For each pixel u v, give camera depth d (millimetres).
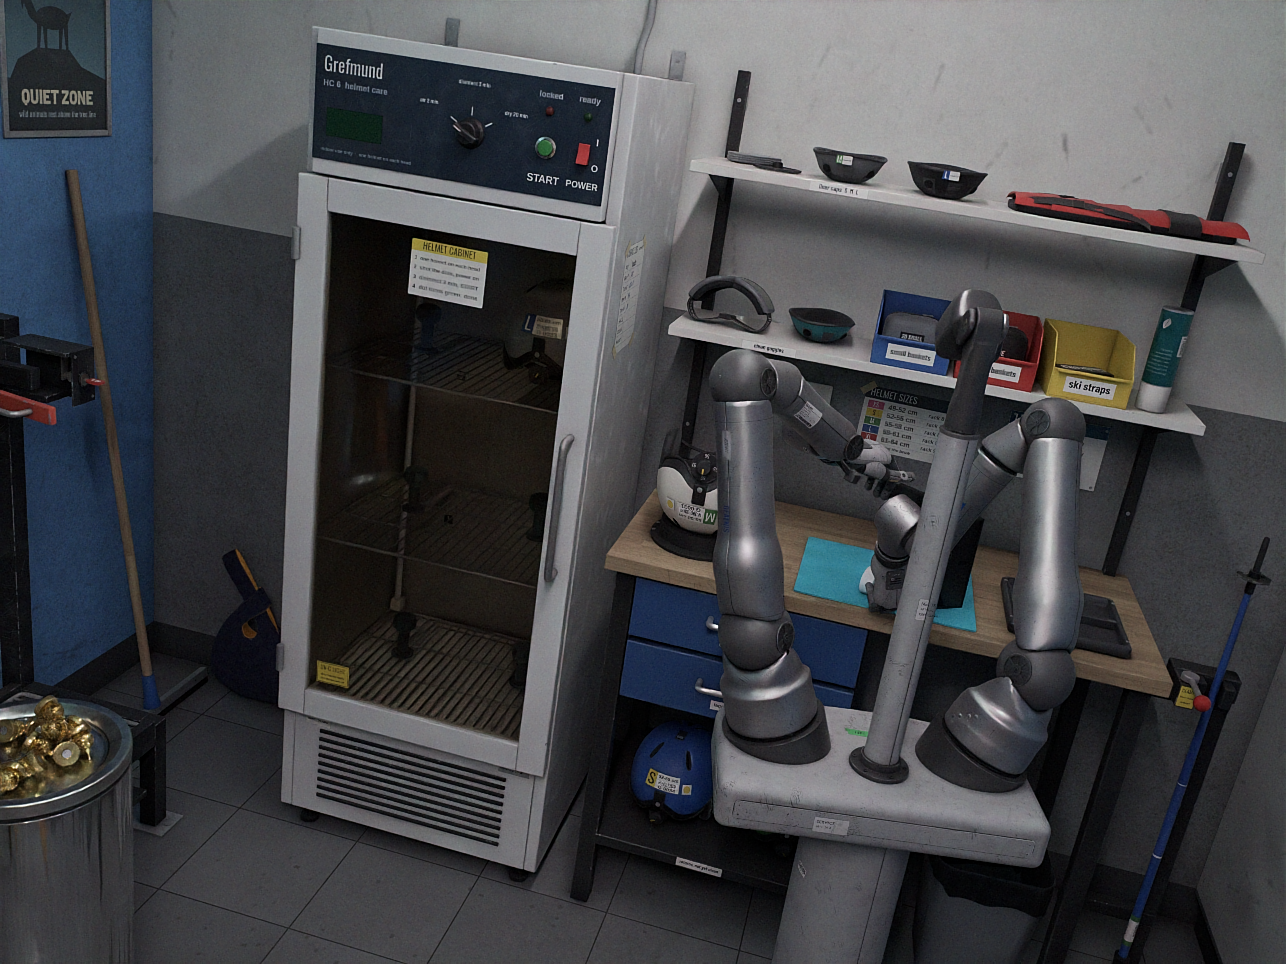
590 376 2092
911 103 2354
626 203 2046
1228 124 2232
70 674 2893
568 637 2328
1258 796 2442
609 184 2013
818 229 2472
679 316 2599
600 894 2547
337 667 2426
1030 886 2279
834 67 2368
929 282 2450
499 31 2506
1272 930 2241
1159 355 2144
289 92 2659
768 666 1647
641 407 2575
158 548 3129
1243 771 2551
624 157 1993
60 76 2439
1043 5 2246
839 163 2162
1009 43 2280
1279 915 2224
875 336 2229
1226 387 2374
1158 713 2611
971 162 2361
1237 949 2384
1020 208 2114
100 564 2919
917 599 1577
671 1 2405
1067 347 2365
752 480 1605
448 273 2107
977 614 2200
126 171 2707
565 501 2178
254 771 2787
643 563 2208
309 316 2189
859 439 1814
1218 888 2552
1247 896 2390
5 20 2266
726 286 2341
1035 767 2720
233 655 3054
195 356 2924
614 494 2482
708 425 2659
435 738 2409
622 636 2299
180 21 2670
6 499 2368
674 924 2490
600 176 1980
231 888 2403
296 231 2132
